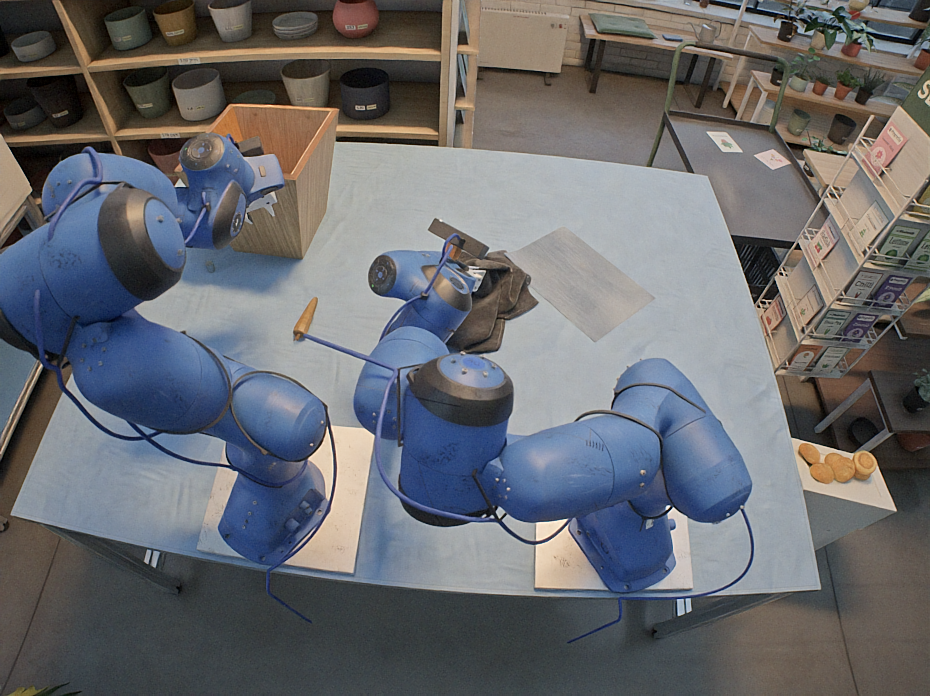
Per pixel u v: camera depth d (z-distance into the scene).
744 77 3.715
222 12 1.482
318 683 1.493
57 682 1.408
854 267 1.233
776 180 2.004
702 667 1.532
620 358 1.238
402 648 1.576
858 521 1.363
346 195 1.543
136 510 0.978
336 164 1.631
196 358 0.553
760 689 1.477
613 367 1.222
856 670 1.496
